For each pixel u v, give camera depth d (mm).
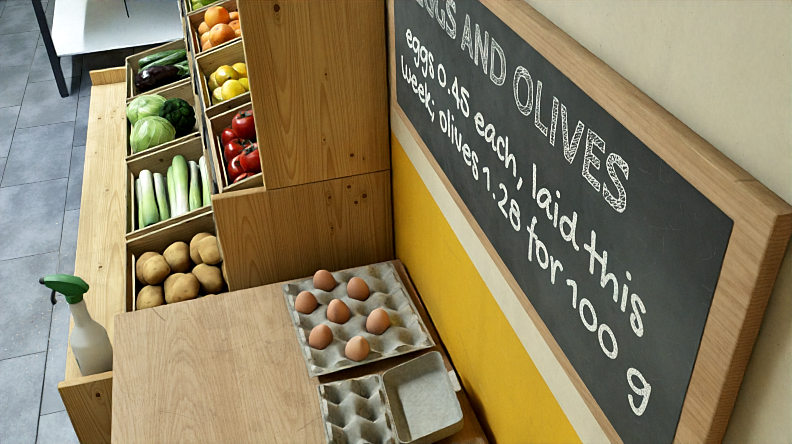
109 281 1994
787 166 478
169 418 1262
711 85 535
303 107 1417
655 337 622
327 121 1447
